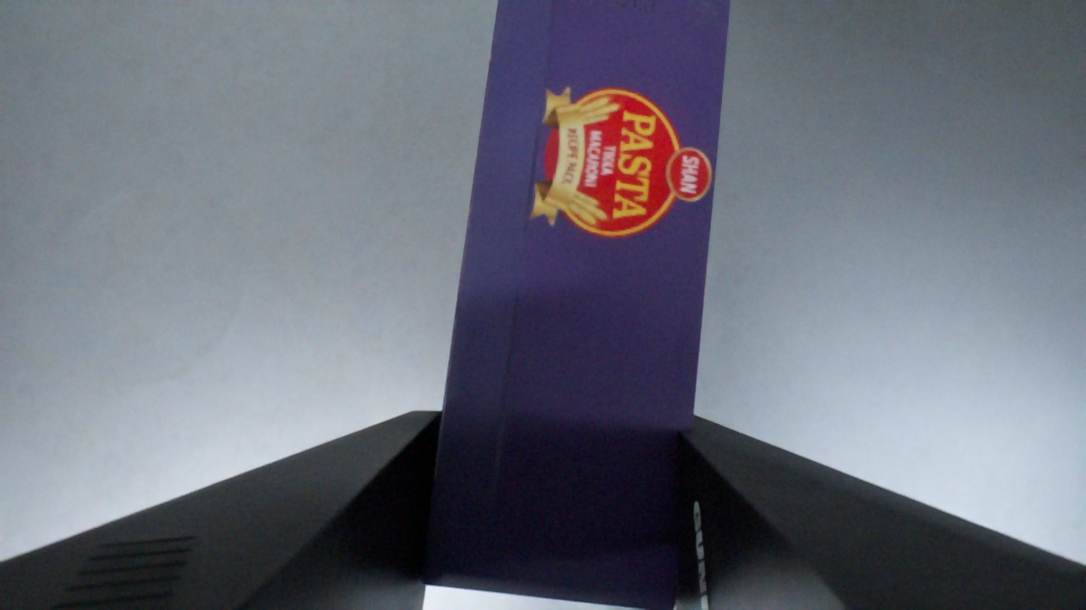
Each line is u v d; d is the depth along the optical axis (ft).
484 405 0.331
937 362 0.781
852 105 0.814
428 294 0.764
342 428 0.742
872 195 0.801
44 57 0.777
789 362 0.773
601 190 0.345
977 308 0.791
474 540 0.323
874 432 0.768
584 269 0.340
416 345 0.757
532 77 0.352
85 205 0.759
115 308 0.747
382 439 0.307
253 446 0.736
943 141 0.813
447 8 0.805
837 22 0.826
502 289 0.338
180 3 0.791
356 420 0.744
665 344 0.338
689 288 0.342
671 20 0.359
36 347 0.738
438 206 0.776
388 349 0.755
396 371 0.752
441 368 0.755
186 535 0.179
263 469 0.250
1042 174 0.814
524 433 0.329
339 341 0.753
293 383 0.746
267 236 0.764
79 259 0.751
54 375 0.735
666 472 0.331
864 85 0.817
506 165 0.346
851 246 0.793
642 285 0.341
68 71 0.776
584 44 0.354
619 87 0.352
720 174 0.796
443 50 0.799
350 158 0.778
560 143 0.347
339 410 0.745
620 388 0.334
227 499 0.212
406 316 0.760
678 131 0.352
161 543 0.173
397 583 0.278
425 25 0.801
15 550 0.712
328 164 0.776
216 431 0.736
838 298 0.785
